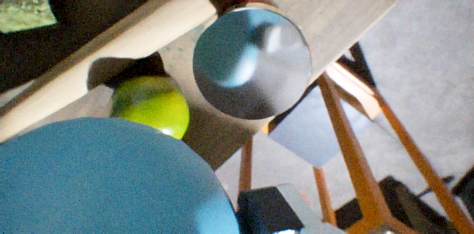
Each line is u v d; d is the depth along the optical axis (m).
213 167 0.310
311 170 1.478
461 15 1.066
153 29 0.210
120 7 0.232
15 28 0.239
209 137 0.291
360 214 1.613
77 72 0.228
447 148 1.360
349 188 1.523
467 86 1.201
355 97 1.093
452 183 1.462
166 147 0.066
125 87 0.223
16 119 0.249
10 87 0.276
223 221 0.066
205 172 0.070
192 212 0.058
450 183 1.463
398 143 1.363
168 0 0.202
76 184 0.050
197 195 0.061
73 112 0.286
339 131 0.615
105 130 0.061
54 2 0.234
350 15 0.224
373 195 0.456
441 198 0.736
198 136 0.291
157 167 0.059
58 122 0.064
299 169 1.480
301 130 1.060
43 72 0.266
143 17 0.208
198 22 0.214
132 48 0.217
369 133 1.346
